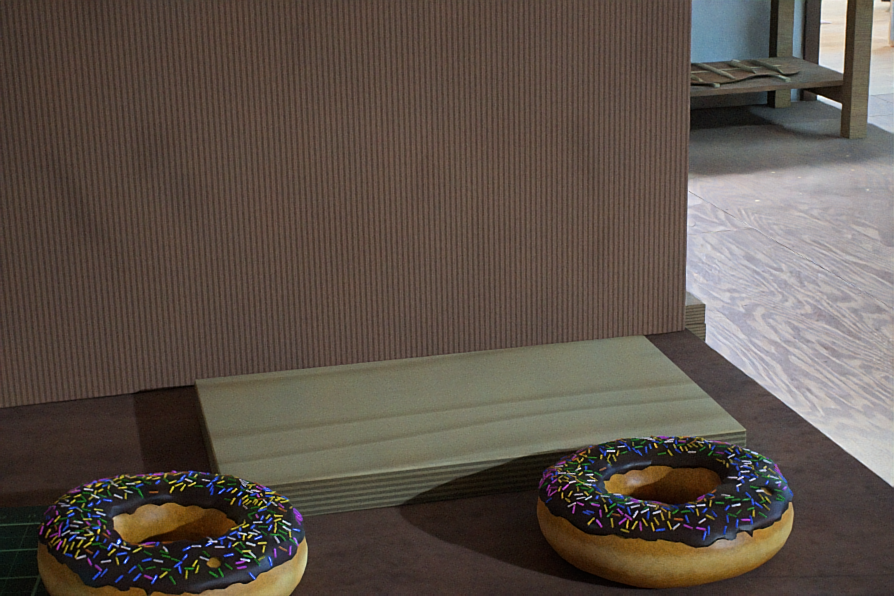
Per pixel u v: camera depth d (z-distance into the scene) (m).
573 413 0.789
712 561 0.641
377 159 0.875
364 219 0.883
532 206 0.906
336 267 0.886
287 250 0.876
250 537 0.635
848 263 4.197
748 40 6.082
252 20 0.837
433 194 0.889
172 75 0.834
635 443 0.721
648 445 0.719
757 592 0.654
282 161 0.862
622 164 0.913
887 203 4.753
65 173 0.834
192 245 0.862
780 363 3.513
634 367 0.848
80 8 0.813
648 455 0.713
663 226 0.931
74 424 0.838
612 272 0.931
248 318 0.881
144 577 0.609
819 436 0.803
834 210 4.692
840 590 0.654
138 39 0.824
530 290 0.920
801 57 6.159
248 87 0.846
